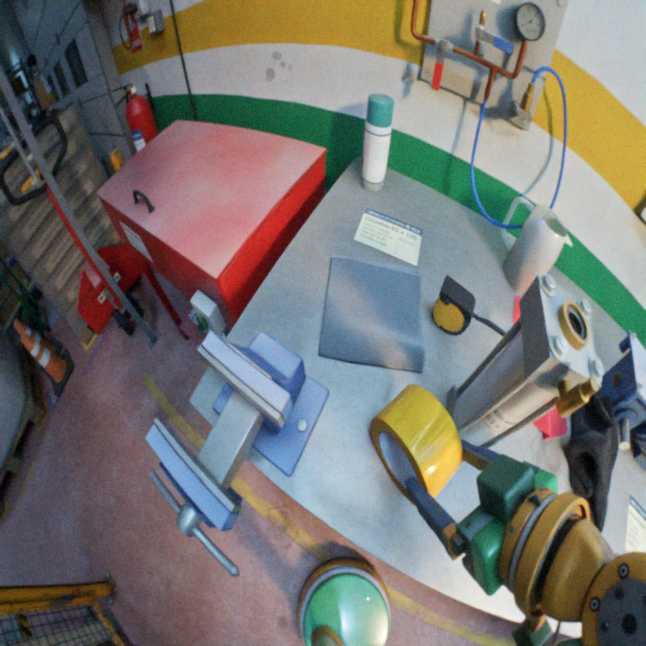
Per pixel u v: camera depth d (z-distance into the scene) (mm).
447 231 556
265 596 888
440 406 260
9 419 863
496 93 384
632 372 242
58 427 1143
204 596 862
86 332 1408
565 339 153
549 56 261
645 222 264
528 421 223
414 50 435
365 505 314
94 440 1144
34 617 524
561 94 293
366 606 744
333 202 595
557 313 165
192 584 881
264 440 341
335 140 708
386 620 713
